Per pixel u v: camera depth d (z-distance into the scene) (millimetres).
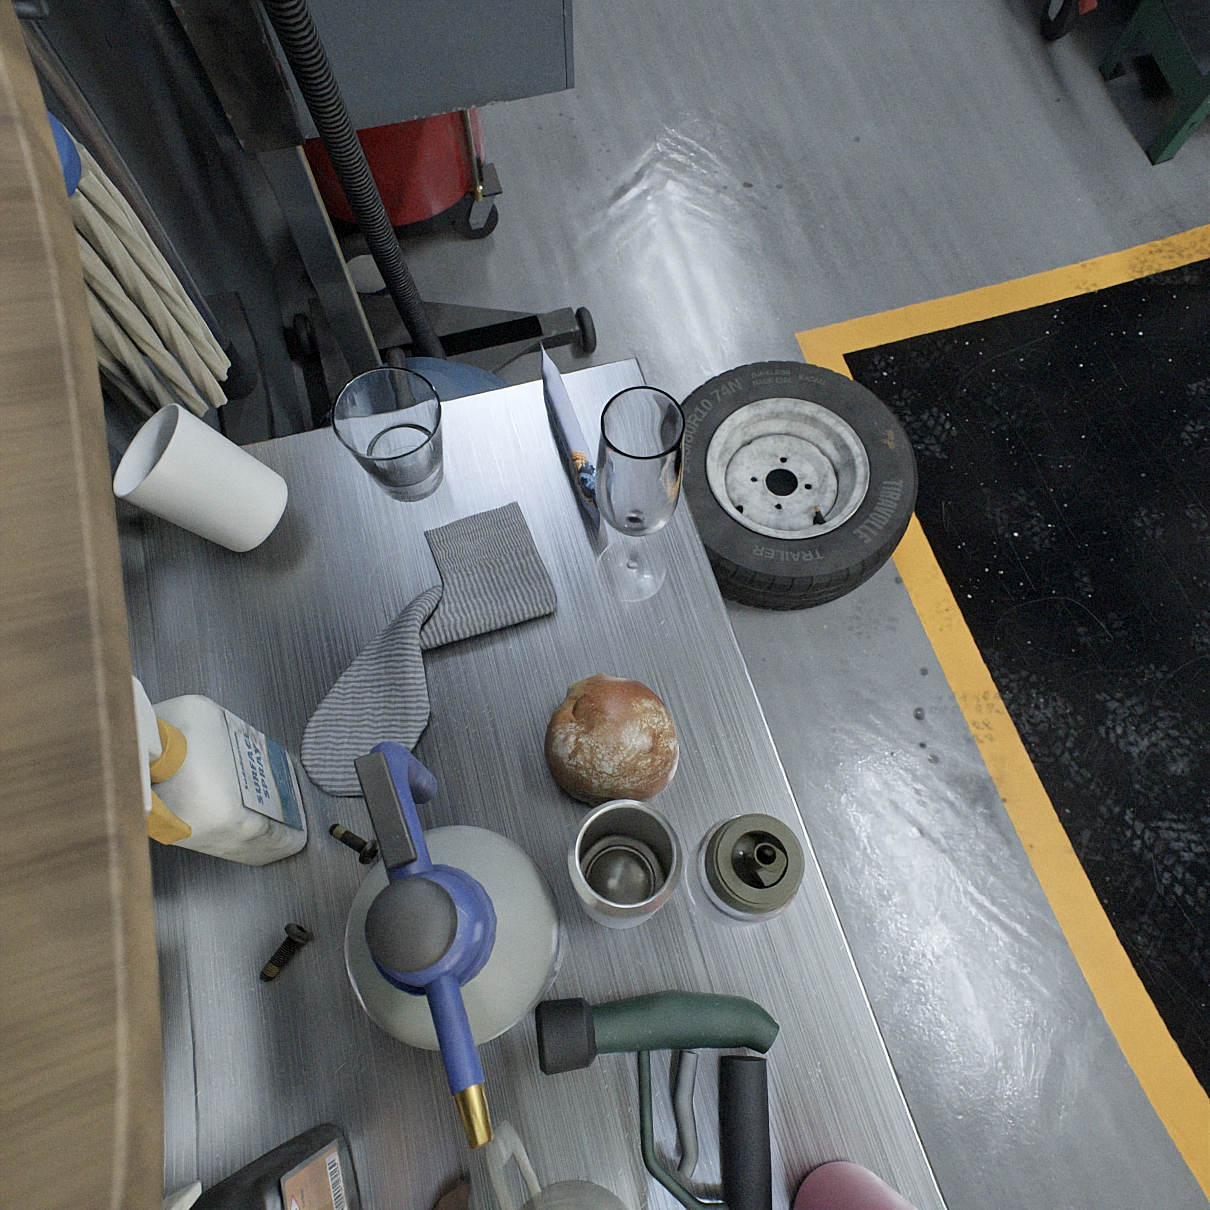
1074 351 1818
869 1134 590
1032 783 1500
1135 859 1458
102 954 204
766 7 2166
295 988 618
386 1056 603
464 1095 399
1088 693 1558
